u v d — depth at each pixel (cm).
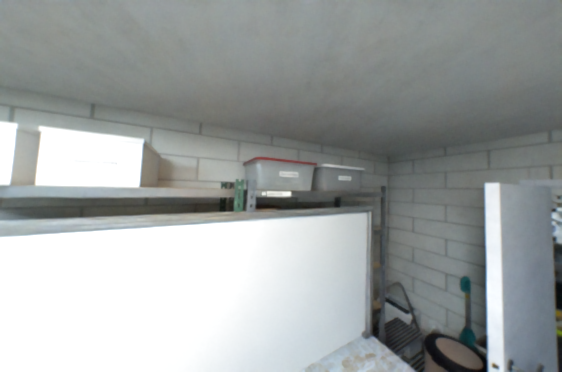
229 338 62.6
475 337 122.5
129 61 55.6
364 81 63.0
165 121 99.1
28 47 50.9
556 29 41.6
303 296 78.3
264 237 70.1
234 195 71.4
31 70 61.2
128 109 90.8
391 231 189.0
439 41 45.6
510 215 72.9
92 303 46.2
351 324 92.5
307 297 79.4
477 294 130.1
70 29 44.6
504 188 70.7
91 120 85.0
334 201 157.3
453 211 144.9
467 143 138.2
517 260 75.1
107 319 47.5
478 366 92.0
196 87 69.3
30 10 40.0
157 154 85.7
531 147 113.0
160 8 38.8
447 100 74.7
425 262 160.1
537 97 70.8
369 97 73.7
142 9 39.1
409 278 170.9
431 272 155.7
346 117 94.4
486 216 71.1
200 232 59.0
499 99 72.9
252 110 88.6
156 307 52.7
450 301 143.3
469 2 36.1
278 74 60.3
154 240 52.9
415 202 170.3
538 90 66.0
